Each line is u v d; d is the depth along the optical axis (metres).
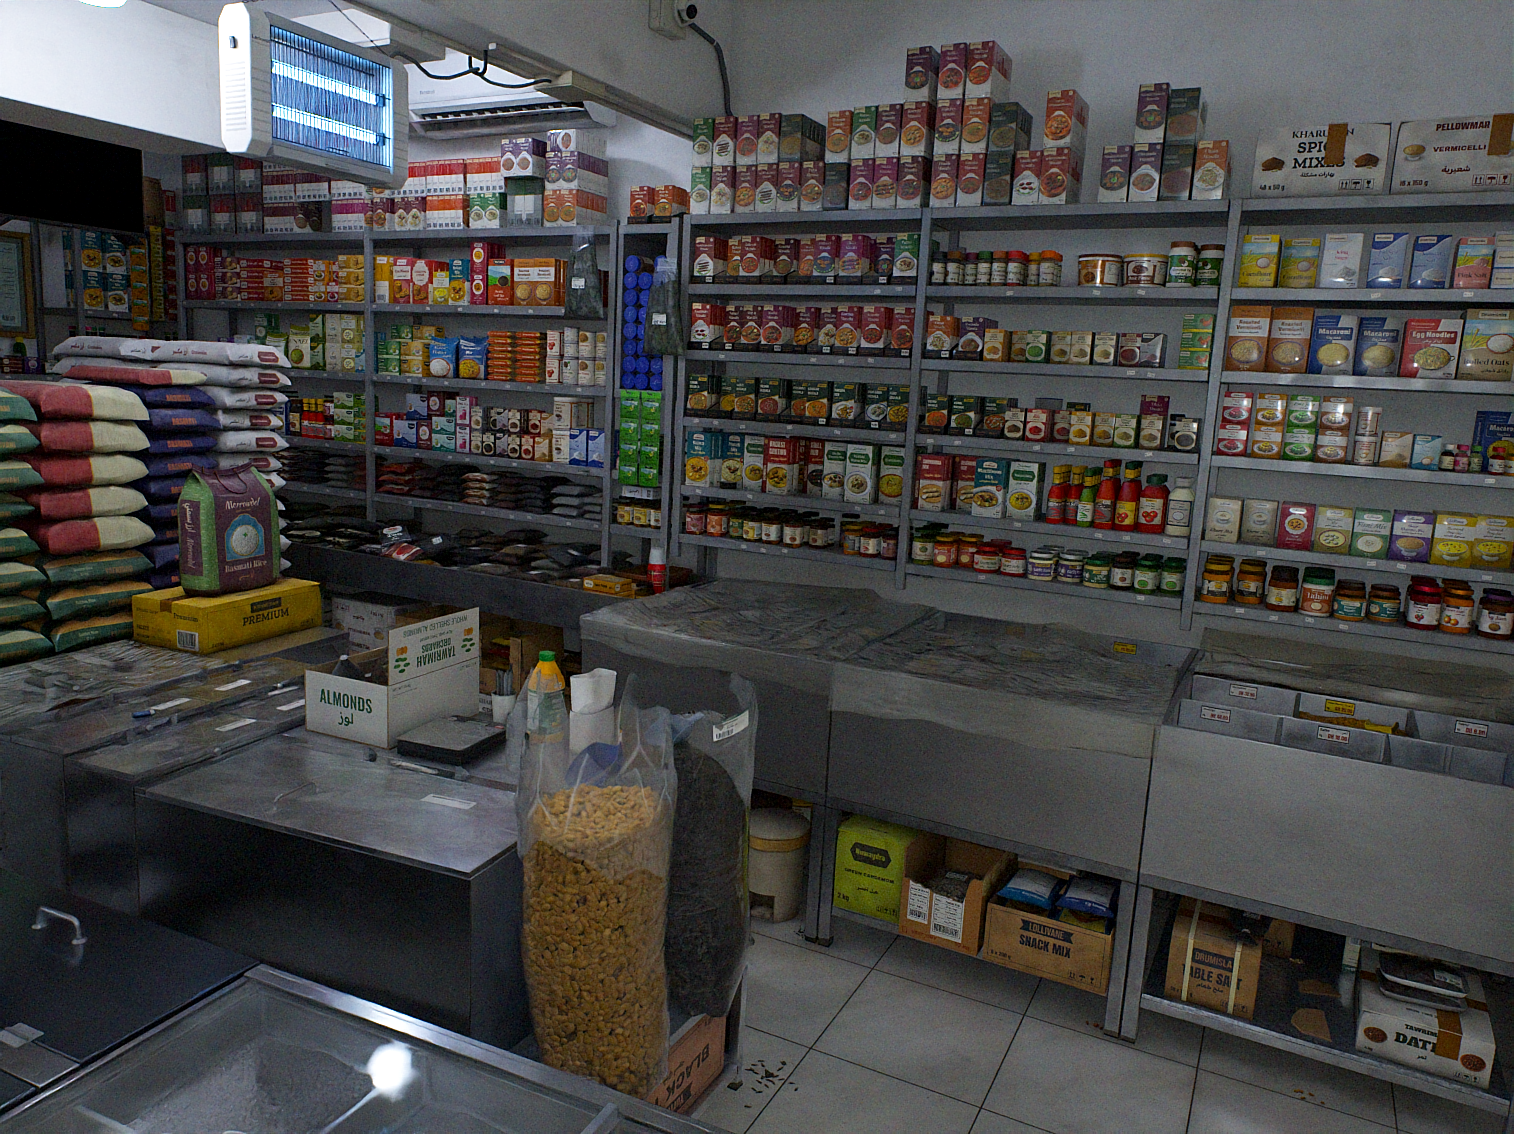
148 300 5.647
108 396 3.283
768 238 3.921
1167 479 3.472
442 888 2.087
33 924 1.698
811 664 3.207
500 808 2.355
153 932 1.700
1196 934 2.830
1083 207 3.329
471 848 2.153
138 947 1.656
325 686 2.730
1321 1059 2.673
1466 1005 2.632
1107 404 3.672
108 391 3.288
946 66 3.487
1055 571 3.622
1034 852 2.955
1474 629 3.099
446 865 2.076
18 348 5.368
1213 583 3.296
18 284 5.413
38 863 2.537
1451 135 2.884
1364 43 3.199
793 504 3.930
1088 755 2.852
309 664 3.210
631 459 4.212
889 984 3.120
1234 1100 2.680
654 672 3.483
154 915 2.409
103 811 2.425
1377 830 2.550
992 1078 2.718
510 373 4.520
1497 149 2.839
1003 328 3.806
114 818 2.414
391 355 4.817
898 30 3.849
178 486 3.524
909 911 3.090
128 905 2.436
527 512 4.558
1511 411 3.142
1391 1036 2.611
